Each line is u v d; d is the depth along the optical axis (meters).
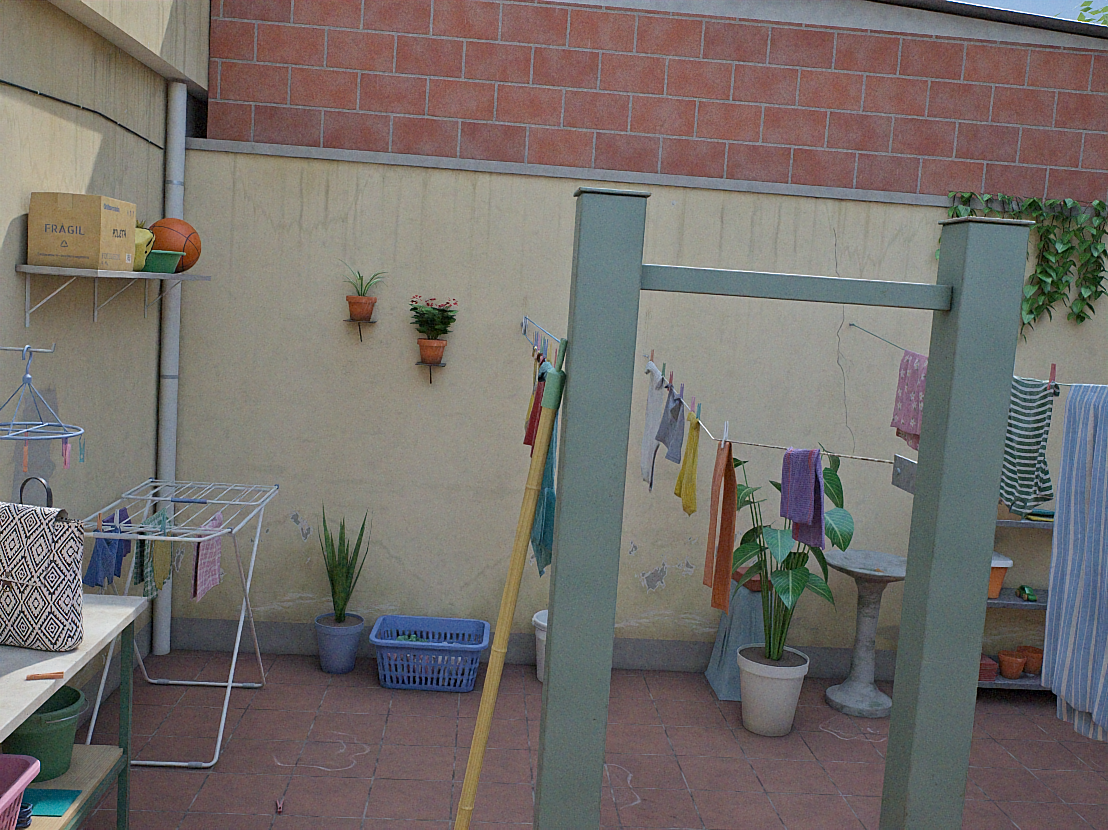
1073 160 5.346
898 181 5.301
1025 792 4.216
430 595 5.209
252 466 5.084
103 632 3.010
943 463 1.667
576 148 5.182
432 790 3.891
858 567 5.043
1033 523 5.058
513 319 5.086
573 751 1.680
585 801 1.690
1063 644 3.105
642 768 4.195
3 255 3.307
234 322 5.004
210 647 5.168
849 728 4.746
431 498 5.156
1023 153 5.326
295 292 5.006
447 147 5.143
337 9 5.039
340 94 5.083
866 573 4.758
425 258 5.027
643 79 5.166
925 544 1.711
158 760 3.980
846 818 3.895
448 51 5.093
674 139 5.208
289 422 5.072
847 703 4.925
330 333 5.038
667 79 5.174
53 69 3.592
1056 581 3.187
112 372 4.342
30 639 2.821
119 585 4.590
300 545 5.141
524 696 4.861
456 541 5.188
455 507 5.169
